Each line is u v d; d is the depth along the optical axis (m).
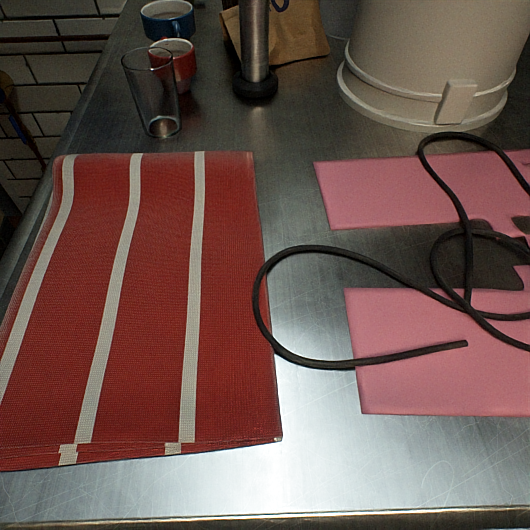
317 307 0.318
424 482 0.239
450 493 0.235
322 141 0.460
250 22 0.459
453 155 0.436
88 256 0.347
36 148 1.251
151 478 0.243
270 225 0.376
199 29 0.667
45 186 0.415
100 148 0.458
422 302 0.317
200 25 0.678
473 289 0.324
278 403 0.266
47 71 1.092
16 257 0.356
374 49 0.447
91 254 0.348
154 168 0.399
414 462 0.246
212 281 0.329
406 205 0.387
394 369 0.282
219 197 0.384
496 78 0.436
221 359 0.283
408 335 0.299
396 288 0.326
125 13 0.714
